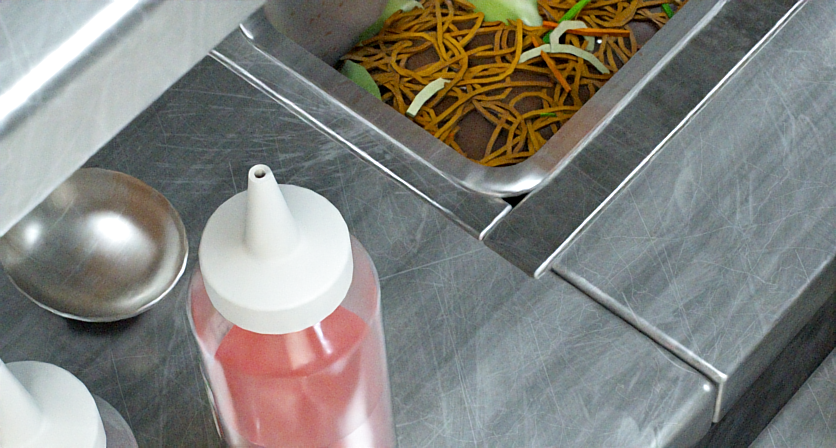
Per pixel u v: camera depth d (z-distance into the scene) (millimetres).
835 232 894
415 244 899
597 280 886
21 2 375
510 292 885
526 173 909
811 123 925
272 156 927
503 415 854
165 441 854
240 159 927
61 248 901
